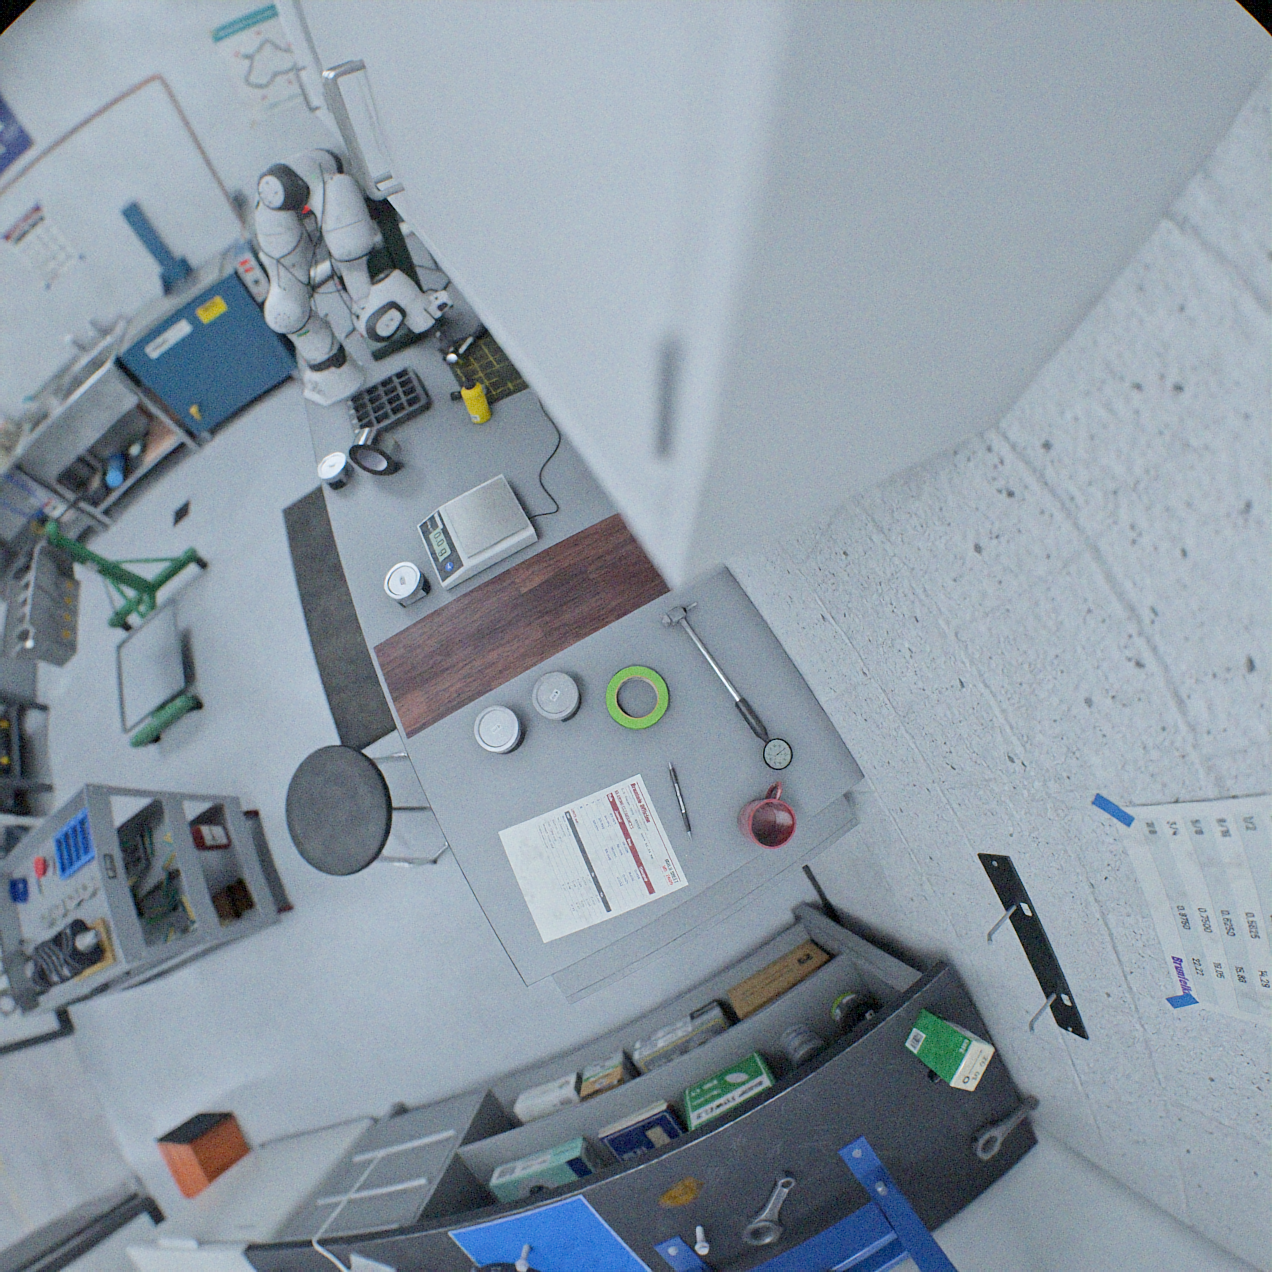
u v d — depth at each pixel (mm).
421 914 1510
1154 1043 273
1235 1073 155
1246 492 132
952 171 64
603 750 821
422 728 829
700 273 86
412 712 838
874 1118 593
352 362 1073
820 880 1428
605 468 237
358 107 279
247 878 1373
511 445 1026
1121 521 225
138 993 1266
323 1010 1360
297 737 1702
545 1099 1102
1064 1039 450
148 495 2157
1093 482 234
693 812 789
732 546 221
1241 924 175
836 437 171
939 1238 451
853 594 599
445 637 883
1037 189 74
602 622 892
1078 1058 421
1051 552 296
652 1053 1153
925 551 438
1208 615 182
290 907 1436
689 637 884
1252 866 168
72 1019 1133
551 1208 539
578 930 727
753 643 881
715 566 233
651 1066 1138
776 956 1348
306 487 2093
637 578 919
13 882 710
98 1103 983
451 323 1193
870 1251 376
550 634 885
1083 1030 398
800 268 82
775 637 885
